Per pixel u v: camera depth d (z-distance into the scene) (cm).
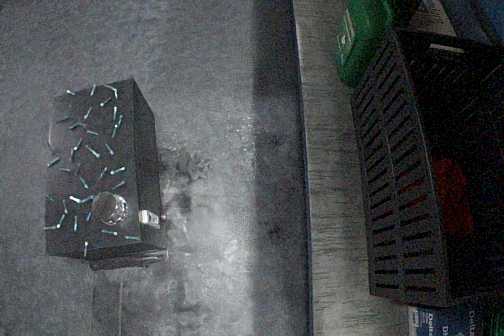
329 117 82.1
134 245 69.4
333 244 69.9
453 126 80.6
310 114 82.2
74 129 75.6
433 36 55.8
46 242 64.3
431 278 41.6
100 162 72.4
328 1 100.2
